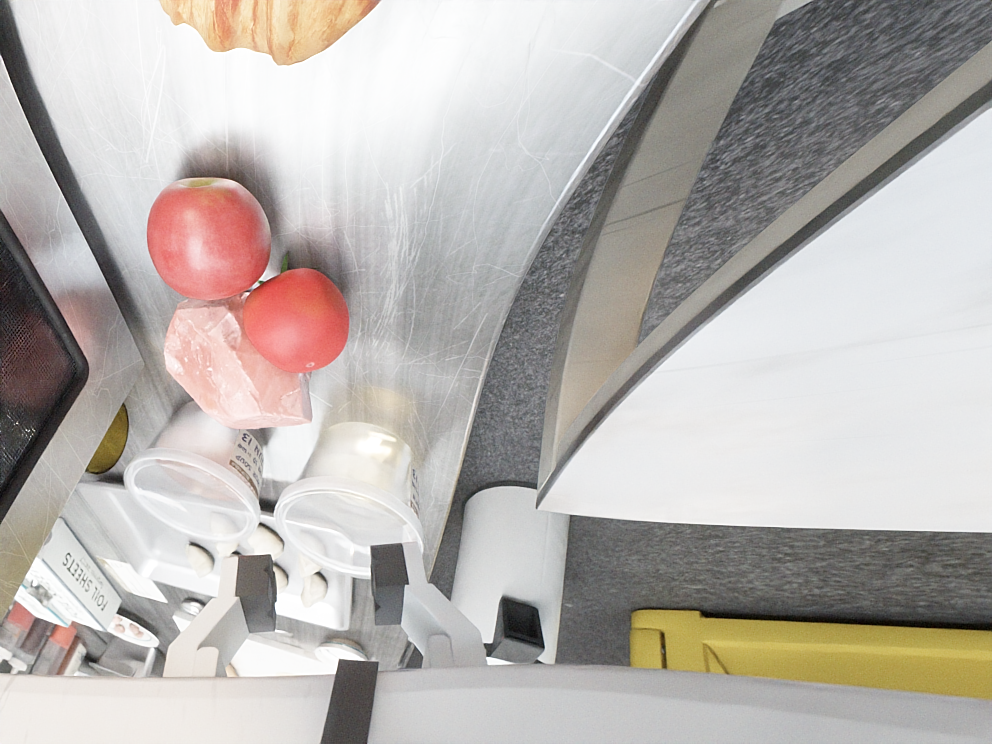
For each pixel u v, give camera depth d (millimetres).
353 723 94
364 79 186
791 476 308
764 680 77
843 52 690
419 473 369
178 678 124
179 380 345
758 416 285
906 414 275
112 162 261
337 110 195
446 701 90
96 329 335
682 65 537
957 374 261
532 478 1270
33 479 320
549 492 372
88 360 336
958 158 215
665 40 168
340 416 366
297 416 311
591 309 431
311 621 662
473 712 86
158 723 116
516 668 88
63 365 349
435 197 205
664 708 76
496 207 201
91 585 939
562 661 1976
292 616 677
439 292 239
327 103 195
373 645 692
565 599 1628
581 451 330
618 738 75
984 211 224
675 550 1284
